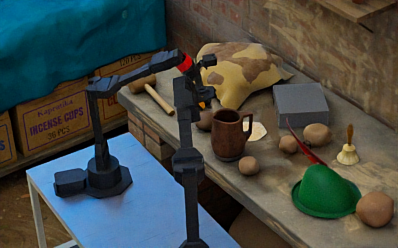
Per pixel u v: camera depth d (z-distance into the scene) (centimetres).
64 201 339.9
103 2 428.9
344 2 327.2
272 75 370.4
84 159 360.9
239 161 331.1
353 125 353.8
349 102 370.9
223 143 330.6
